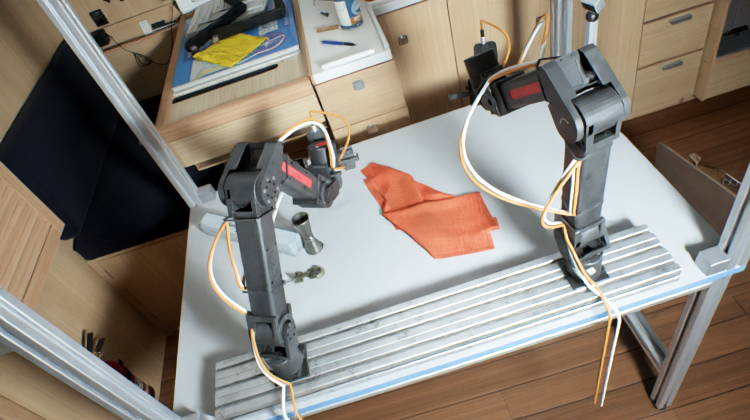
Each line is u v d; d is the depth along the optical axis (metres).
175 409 1.020
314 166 1.081
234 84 1.573
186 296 1.227
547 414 1.508
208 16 1.903
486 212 1.163
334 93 1.487
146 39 2.098
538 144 1.272
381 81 1.488
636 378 1.510
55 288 1.538
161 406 0.914
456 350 0.941
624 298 0.936
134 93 2.254
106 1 2.032
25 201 1.320
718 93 2.100
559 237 0.884
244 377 0.984
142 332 1.929
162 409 0.914
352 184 1.349
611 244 0.983
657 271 0.912
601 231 0.864
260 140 1.560
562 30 1.297
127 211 1.697
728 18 1.901
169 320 2.024
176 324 2.085
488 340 0.939
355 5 1.518
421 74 1.839
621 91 0.674
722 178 1.777
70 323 1.554
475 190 1.220
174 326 2.092
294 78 1.500
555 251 1.045
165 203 1.675
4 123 1.537
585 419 1.471
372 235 1.207
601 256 0.891
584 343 1.625
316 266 1.174
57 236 1.399
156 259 1.774
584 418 1.473
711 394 1.426
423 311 0.983
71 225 1.605
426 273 1.091
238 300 1.176
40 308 1.450
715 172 1.803
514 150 1.279
